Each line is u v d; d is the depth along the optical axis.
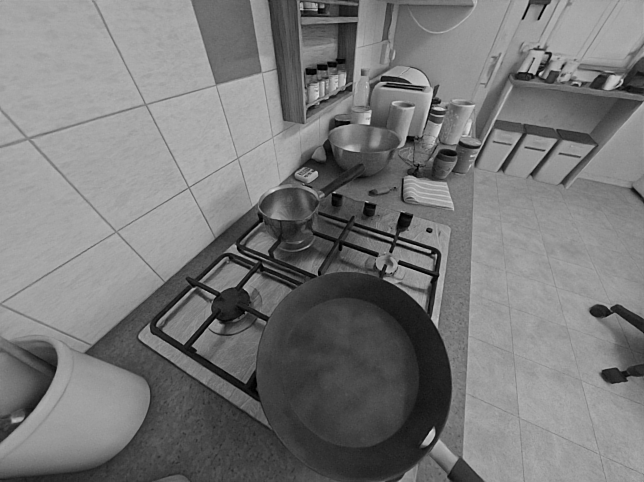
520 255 1.760
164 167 0.400
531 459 0.945
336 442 0.265
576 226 2.015
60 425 0.213
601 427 1.019
